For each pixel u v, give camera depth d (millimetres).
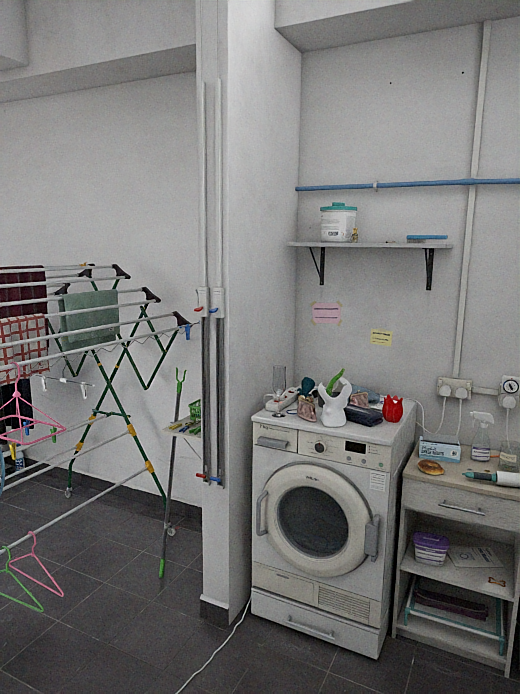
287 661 2094
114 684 1976
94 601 2432
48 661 2081
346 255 2454
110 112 2933
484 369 2262
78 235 3209
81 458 3558
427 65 2154
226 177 1899
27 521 3123
